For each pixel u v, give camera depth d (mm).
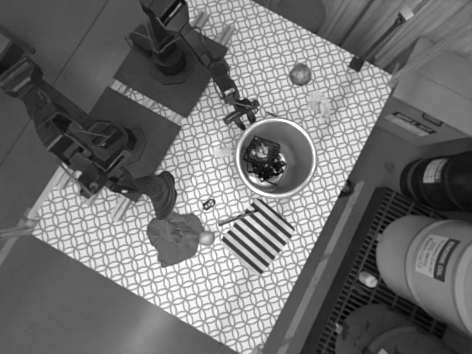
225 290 1026
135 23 1942
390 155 1894
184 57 1062
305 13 1488
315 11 1496
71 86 1870
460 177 1384
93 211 1043
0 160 1794
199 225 1050
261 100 1120
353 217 1833
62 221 1035
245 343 1006
